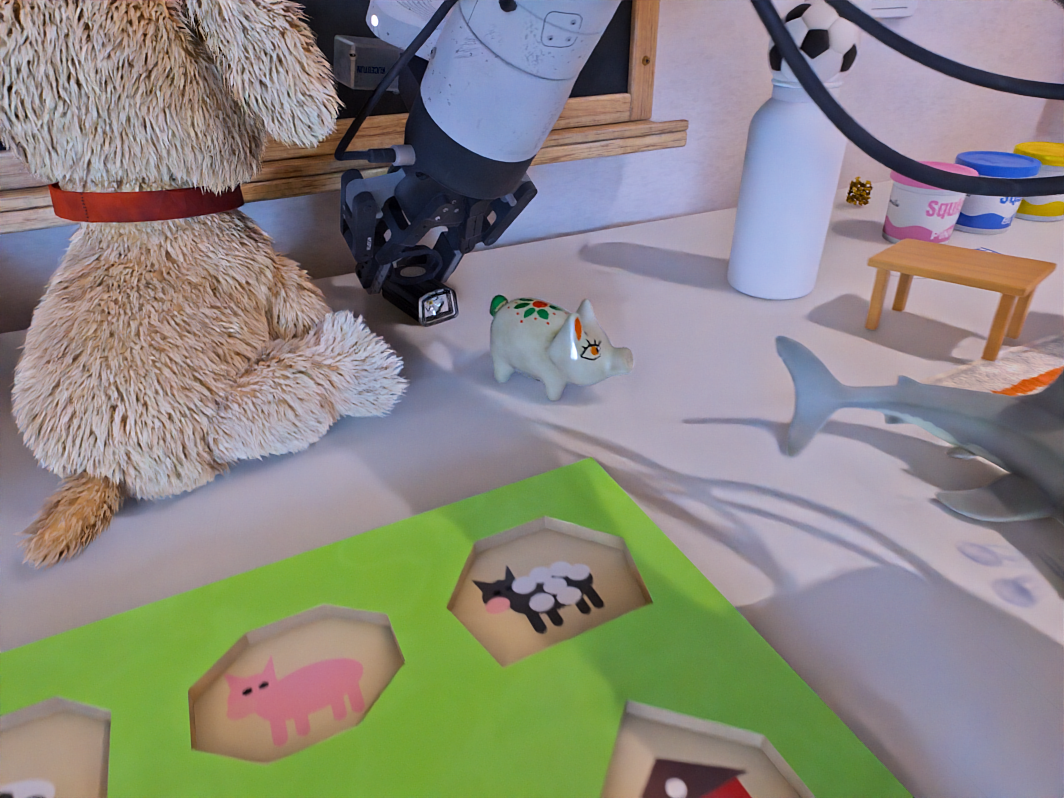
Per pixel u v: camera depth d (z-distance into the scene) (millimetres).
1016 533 290
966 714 220
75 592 272
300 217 547
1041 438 284
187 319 291
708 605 247
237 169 293
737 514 304
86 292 289
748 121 684
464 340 454
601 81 587
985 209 601
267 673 234
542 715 211
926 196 561
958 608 257
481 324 475
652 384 401
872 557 280
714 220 664
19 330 481
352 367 341
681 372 412
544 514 290
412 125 371
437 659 229
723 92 655
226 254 310
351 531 299
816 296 505
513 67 319
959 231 623
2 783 203
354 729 208
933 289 512
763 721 208
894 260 426
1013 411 298
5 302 490
